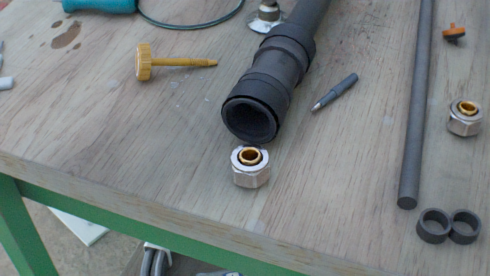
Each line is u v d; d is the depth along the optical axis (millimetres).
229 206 422
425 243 393
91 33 597
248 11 621
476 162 450
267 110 430
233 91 445
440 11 622
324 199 425
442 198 423
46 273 766
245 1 637
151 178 444
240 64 550
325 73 538
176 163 455
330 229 405
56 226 1443
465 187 430
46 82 536
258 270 586
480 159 452
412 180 417
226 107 444
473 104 462
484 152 458
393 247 392
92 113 501
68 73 546
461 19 610
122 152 465
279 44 481
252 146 433
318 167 449
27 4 650
